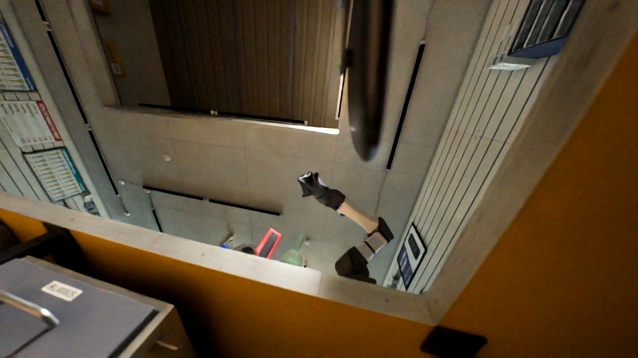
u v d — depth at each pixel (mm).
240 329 456
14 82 2076
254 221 2570
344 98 1677
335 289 344
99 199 3097
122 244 404
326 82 3263
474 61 1323
